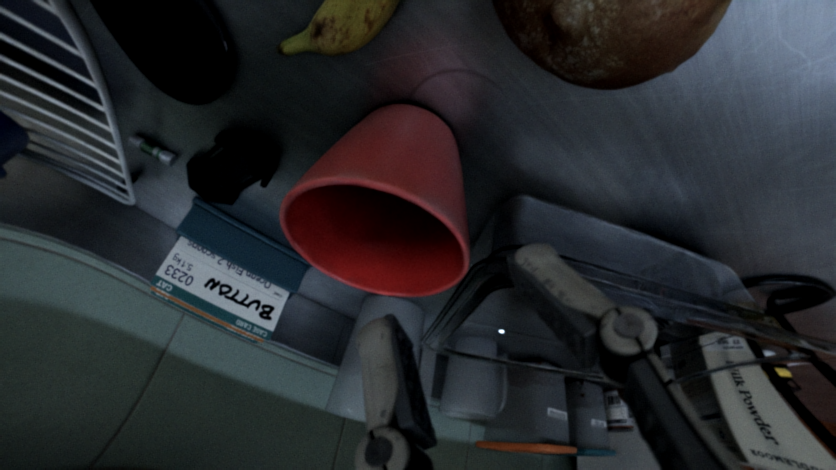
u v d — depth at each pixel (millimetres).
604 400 676
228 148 248
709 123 160
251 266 336
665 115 165
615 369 57
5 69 216
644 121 172
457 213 148
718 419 324
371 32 142
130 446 283
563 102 177
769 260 243
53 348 278
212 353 387
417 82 184
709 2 83
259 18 160
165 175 299
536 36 113
